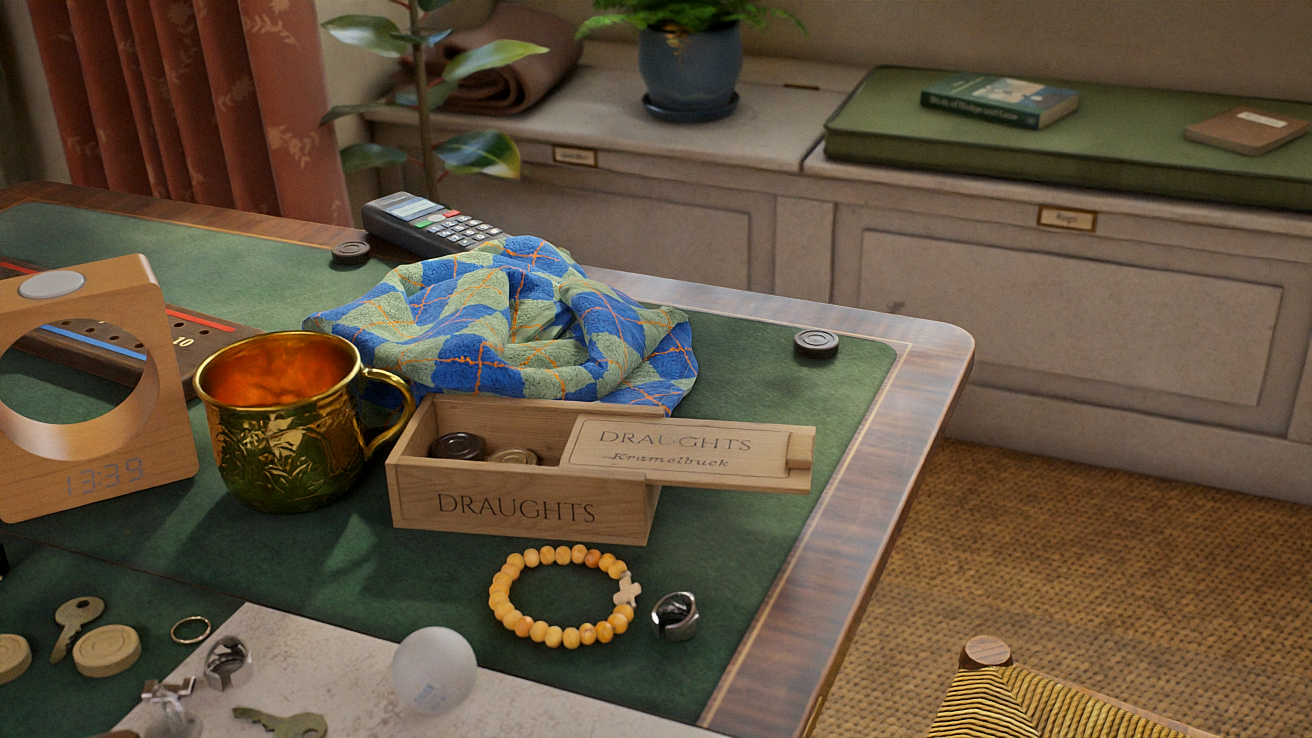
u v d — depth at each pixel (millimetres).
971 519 1974
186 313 951
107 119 1848
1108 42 2246
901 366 897
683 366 883
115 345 911
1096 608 1795
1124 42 2237
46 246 1103
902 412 846
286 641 666
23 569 726
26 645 661
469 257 954
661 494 774
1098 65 2269
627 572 700
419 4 1909
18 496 756
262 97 1733
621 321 868
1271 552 1890
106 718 626
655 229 2210
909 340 928
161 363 761
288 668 649
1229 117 1935
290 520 760
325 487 753
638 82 2371
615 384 831
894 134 1956
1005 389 2097
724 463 728
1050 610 1793
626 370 848
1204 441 1999
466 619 682
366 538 743
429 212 1078
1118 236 1914
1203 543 1911
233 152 1794
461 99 2244
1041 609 1796
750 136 2118
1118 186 1869
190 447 791
